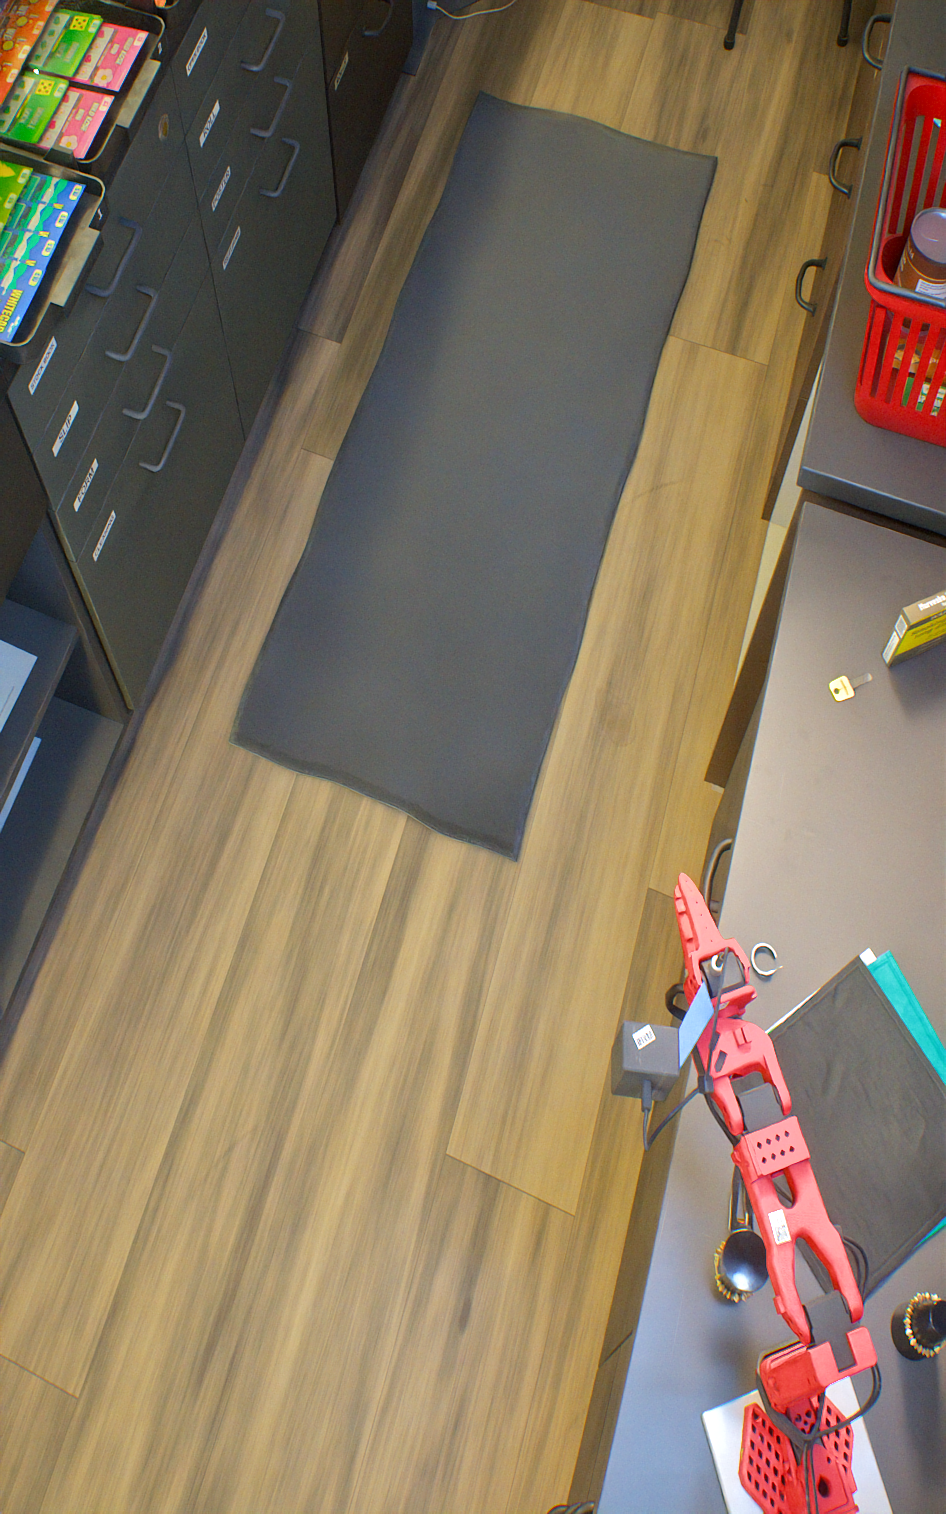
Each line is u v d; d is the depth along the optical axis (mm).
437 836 2396
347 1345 2065
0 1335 2096
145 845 2420
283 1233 2136
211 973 2316
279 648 2561
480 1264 2102
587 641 2543
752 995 1086
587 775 2430
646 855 2362
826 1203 1263
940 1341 1150
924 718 1465
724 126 3071
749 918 1383
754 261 2904
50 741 2404
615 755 2444
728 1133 1088
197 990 2305
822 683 1489
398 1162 2171
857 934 1371
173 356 2201
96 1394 2054
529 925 2321
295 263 2677
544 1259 2100
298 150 2437
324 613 2588
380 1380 2042
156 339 2122
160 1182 2179
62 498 1940
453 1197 2145
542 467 2706
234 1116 2215
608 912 2323
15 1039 2288
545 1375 2033
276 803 2439
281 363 2859
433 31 3250
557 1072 2216
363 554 2641
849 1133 1288
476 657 2535
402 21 2994
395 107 3152
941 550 1550
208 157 2156
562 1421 2006
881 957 1358
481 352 2835
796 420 2304
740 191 2988
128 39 1886
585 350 2822
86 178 1768
